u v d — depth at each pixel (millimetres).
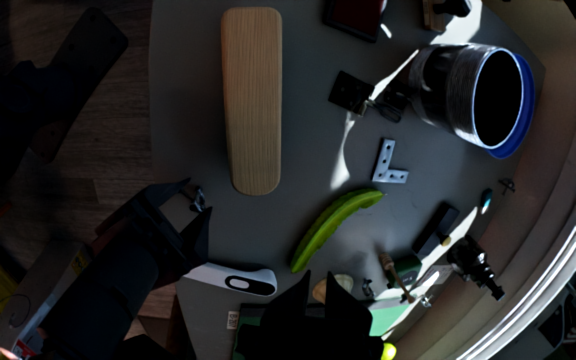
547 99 255
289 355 103
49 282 871
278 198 300
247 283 336
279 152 207
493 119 196
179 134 241
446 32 200
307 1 182
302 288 160
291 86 230
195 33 188
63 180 965
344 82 231
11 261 1199
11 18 448
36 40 571
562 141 235
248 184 217
